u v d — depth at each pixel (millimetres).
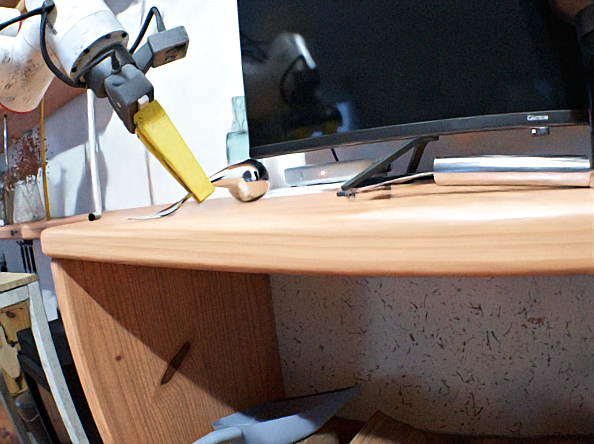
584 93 304
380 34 412
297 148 491
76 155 1203
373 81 427
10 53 327
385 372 713
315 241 217
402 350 690
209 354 658
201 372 638
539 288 546
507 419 590
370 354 725
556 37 308
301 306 792
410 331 677
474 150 578
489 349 602
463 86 375
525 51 331
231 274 720
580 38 208
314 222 218
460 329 627
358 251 204
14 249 1772
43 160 854
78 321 452
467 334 621
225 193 855
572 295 515
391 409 716
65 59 328
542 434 551
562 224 148
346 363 756
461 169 237
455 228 176
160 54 371
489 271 172
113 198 1097
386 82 419
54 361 724
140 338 538
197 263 271
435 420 669
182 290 618
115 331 502
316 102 468
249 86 516
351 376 754
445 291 634
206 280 665
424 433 669
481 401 616
